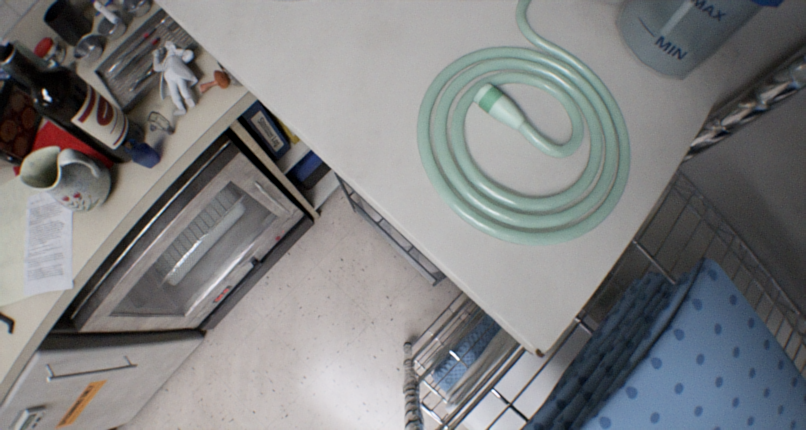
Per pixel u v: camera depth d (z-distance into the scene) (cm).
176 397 137.7
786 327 39.2
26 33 64.0
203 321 134.8
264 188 104.1
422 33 22.9
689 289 24.1
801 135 23.6
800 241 30.1
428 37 22.9
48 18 62.8
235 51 22.9
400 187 20.7
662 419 21.1
